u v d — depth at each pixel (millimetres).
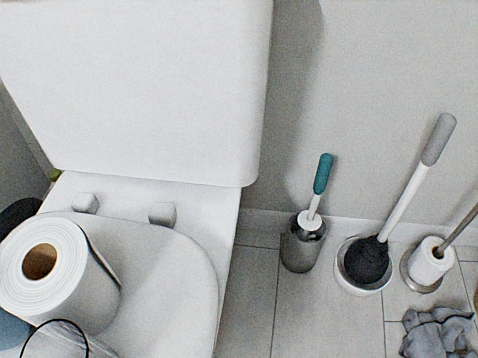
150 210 451
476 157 614
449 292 765
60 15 292
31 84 376
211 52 320
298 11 459
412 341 637
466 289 766
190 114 393
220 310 382
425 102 542
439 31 430
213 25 295
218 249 443
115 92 377
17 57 340
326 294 791
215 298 353
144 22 297
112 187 523
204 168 471
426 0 398
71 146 473
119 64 343
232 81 347
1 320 250
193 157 456
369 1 422
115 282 339
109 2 280
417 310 739
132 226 414
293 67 542
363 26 458
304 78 556
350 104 581
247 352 690
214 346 350
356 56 503
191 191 517
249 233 928
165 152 455
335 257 811
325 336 711
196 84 356
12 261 260
